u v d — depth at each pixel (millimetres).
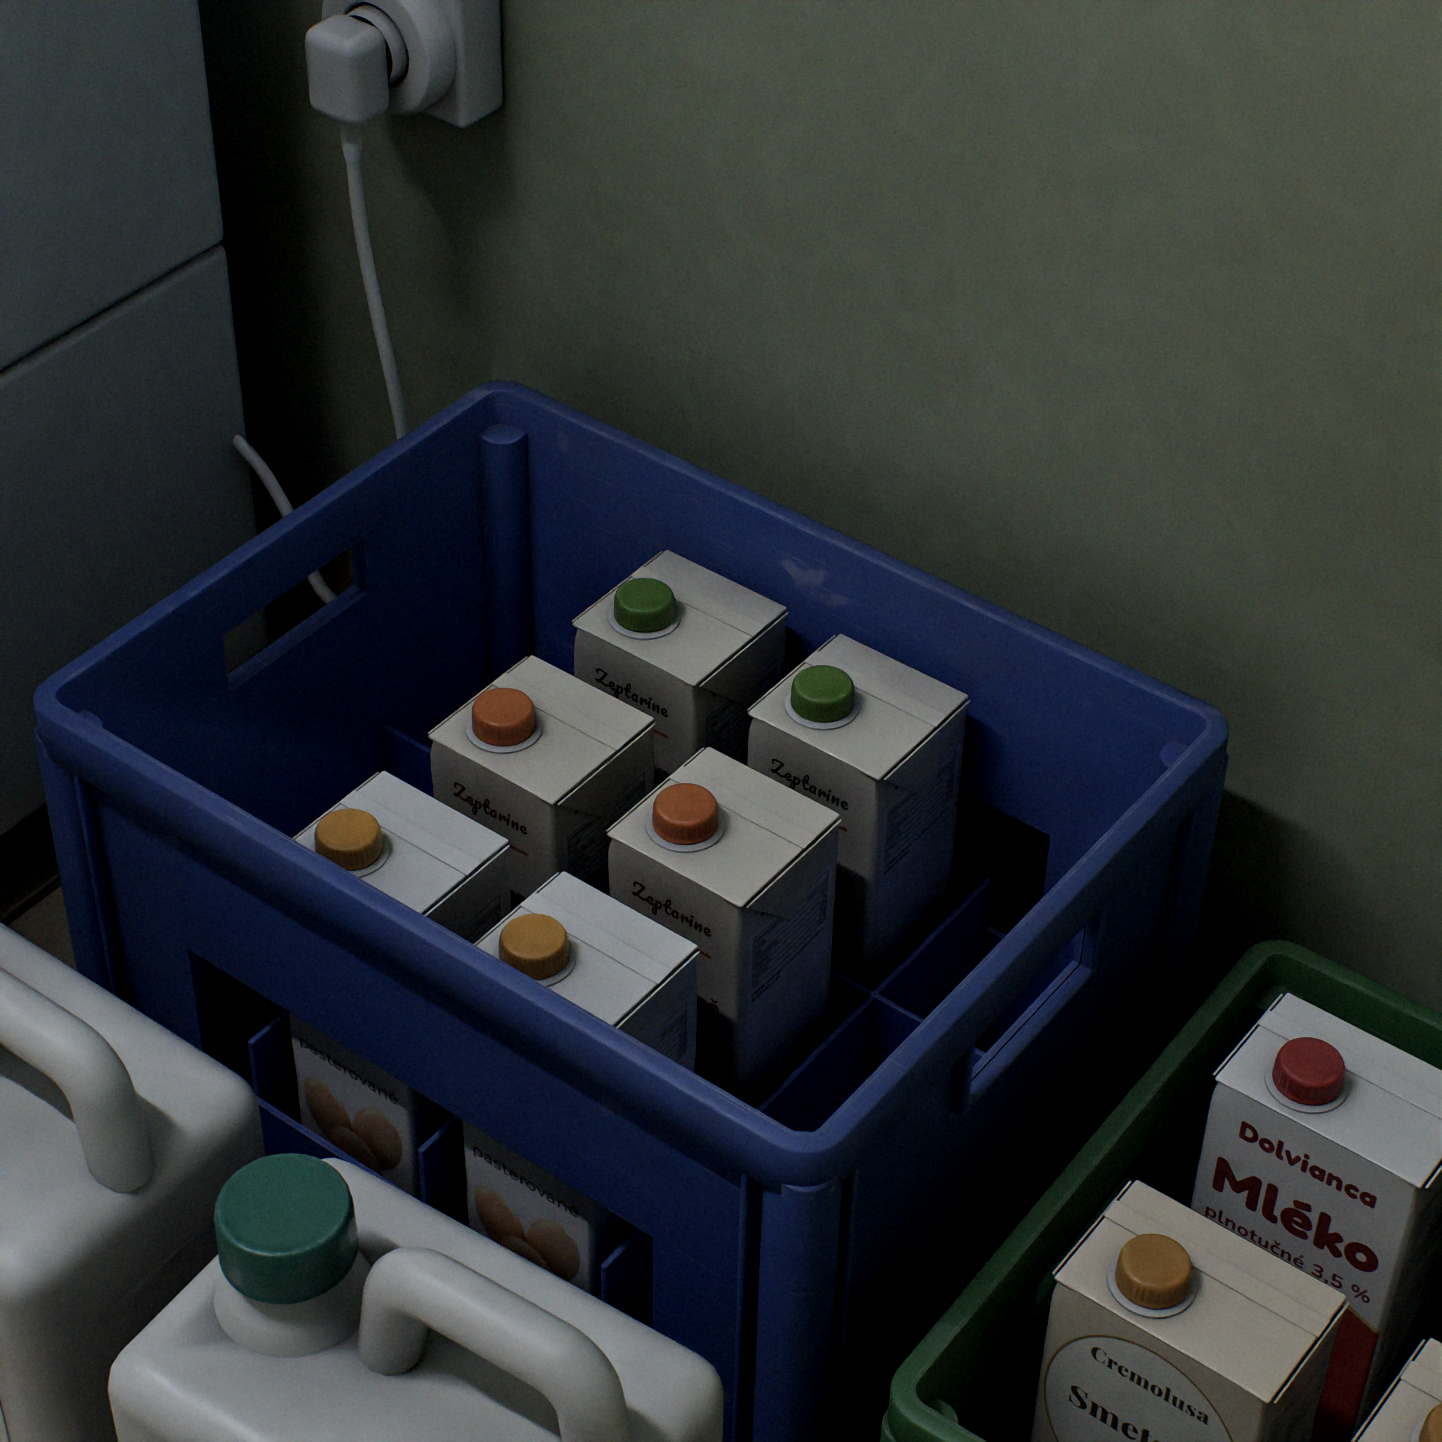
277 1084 1251
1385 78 1020
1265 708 1215
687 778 1189
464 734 1208
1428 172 1030
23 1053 1019
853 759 1201
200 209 1346
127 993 1261
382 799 1177
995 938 1326
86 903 1227
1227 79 1061
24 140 1236
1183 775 1144
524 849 1206
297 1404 967
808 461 1308
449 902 1139
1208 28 1055
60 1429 1064
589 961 1110
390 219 1400
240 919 1162
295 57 1380
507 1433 960
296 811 1347
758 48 1195
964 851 1377
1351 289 1076
